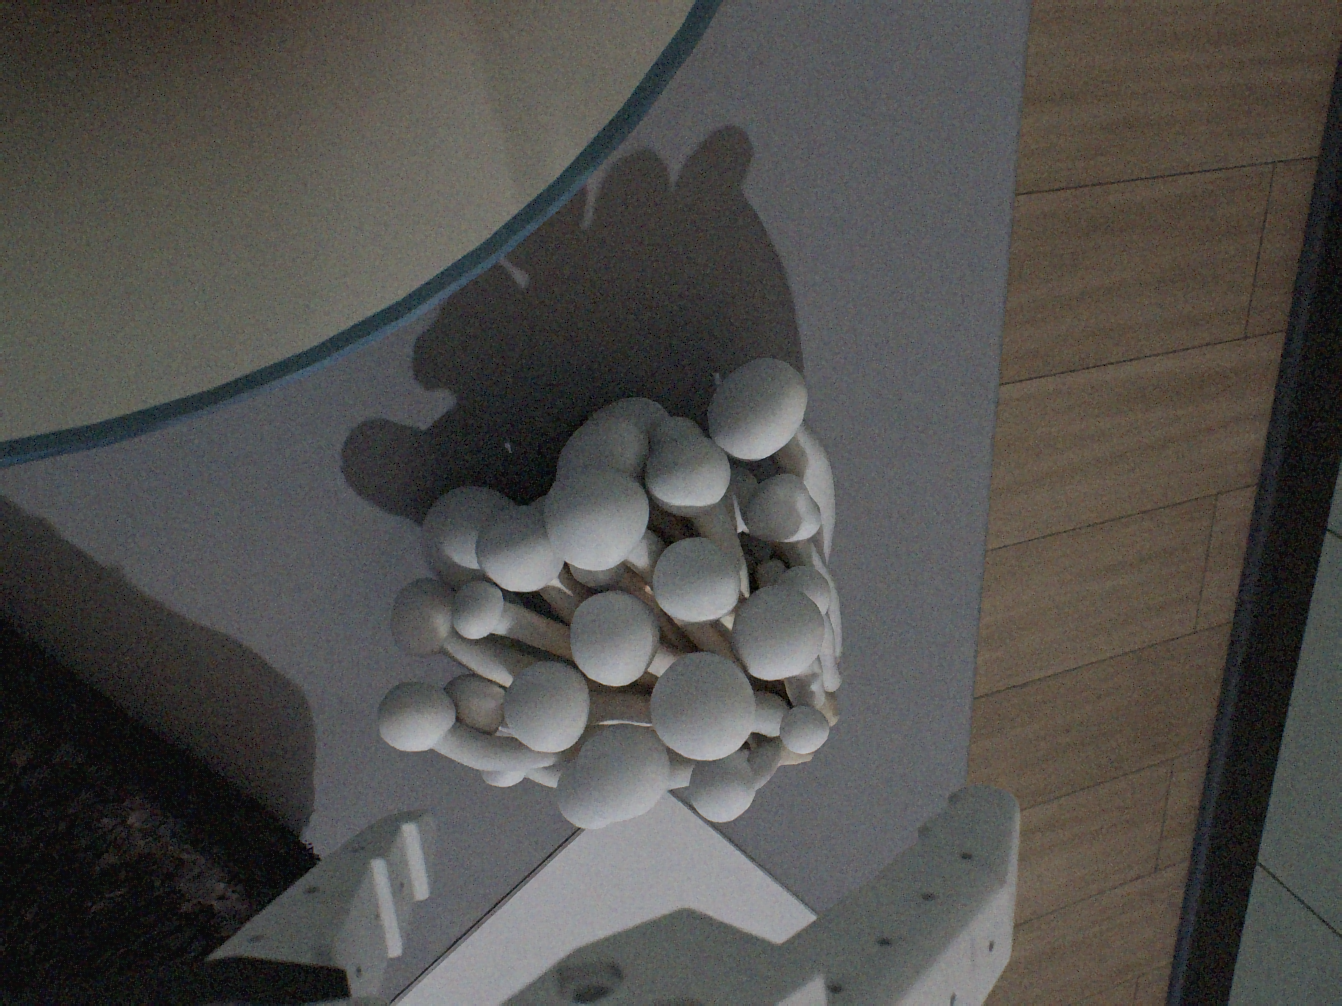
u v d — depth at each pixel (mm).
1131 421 1375
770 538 241
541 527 227
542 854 304
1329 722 1398
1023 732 1498
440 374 247
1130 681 1547
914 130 271
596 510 215
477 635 227
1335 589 1354
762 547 282
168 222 177
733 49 247
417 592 237
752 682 263
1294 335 1427
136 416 166
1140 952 1788
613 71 179
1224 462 1465
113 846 226
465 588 228
